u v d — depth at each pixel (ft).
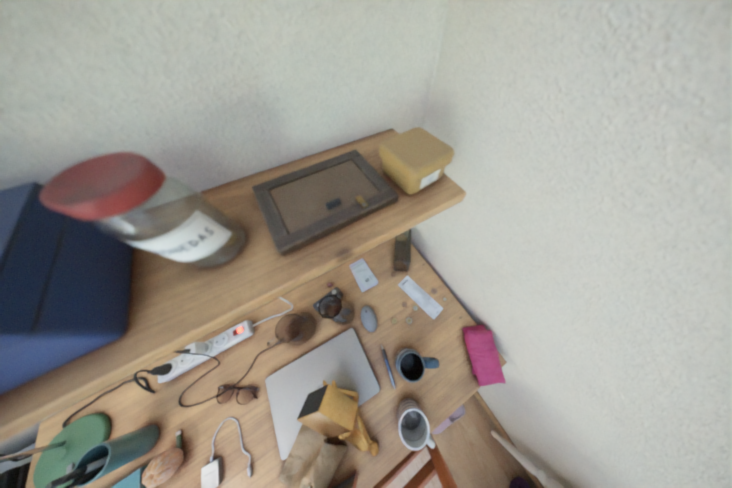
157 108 0.680
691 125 0.527
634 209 0.697
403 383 1.842
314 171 0.976
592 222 0.823
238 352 1.962
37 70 0.517
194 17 0.580
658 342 0.825
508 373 2.152
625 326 0.905
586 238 0.871
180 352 1.619
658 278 0.729
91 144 0.664
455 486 1.311
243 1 0.603
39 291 0.491
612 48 0.576
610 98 0.624
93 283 0.601
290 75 0.802
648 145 0.604
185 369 1.812
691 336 0.727
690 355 0.755
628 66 0.567
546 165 0.870
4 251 0.472
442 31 0.980
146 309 0.660
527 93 0.804
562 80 0.698
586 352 1.155
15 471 1.529
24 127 0.572
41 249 0.533
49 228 0.571
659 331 0.804
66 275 0.553
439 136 1.346
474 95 0.999
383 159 0.913
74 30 0.502
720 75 0.465
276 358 1.938
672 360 0.812
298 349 1.981
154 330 0.626
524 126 0.871
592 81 0.639
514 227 1.172
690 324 0.714
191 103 0.714
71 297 0.539
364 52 0.876
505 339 1.867
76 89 0.569
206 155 0.863
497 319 1.821
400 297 2.271
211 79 0.694
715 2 0.433
